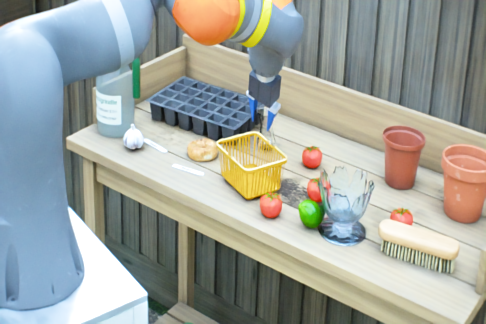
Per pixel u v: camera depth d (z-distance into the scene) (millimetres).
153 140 2374
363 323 2728
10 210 1635
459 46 2278
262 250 2071
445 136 2249
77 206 3501
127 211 3309
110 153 2293
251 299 3006
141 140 2302
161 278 3291
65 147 3440
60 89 1599
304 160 2265
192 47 2723
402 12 2354
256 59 2151
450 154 2113
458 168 2007
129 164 2244
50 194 1656
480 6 2217
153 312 3282
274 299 2936
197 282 3169
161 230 3217
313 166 2261
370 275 1855
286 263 2033
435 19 2297
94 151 2301
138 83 2314
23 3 3161
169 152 2325
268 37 2002
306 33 2575
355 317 2747
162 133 2415
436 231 2034
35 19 1651
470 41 2258
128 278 1787
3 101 1538
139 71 2307
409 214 1998
